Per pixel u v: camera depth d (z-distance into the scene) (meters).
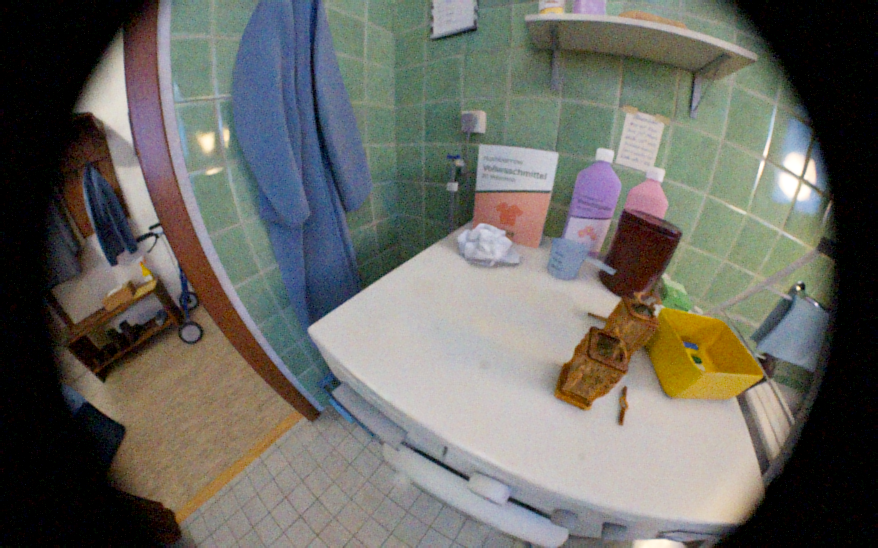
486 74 0.470
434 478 0.221
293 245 0.458
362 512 0.453
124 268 0.639
